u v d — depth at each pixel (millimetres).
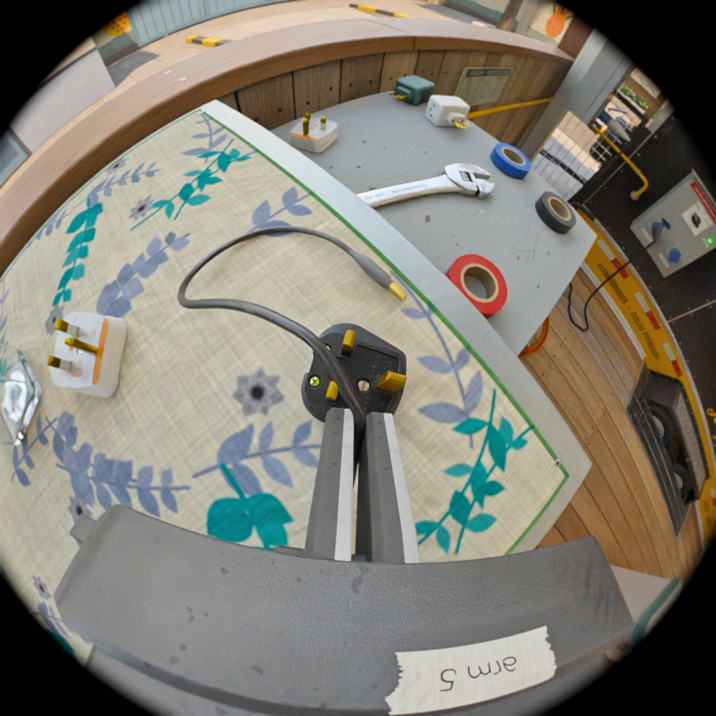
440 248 269
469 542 132
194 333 151
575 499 1061
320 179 185
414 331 159
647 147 595
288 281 162
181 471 132
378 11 2774
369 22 289
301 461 139
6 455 113
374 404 129
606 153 1389
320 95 341
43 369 135
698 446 982
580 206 1019
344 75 325
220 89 225
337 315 158
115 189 176
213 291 157
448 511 136
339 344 134
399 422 147
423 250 266
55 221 167
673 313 951
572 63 530
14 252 165
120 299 152
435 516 135
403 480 66
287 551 51
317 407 126
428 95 330
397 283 166
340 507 56
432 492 139
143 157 187
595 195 1041
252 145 191
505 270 270
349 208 179
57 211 171
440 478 141
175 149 189
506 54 418
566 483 144
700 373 879
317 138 276
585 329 1278
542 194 286
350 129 311
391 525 52
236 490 132
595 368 1241
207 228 168
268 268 163
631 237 992
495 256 273
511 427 149
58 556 102
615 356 1274
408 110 336
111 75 2036
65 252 159
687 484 1016
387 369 133
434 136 321
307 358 152
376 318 160
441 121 317
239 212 172
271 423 142
